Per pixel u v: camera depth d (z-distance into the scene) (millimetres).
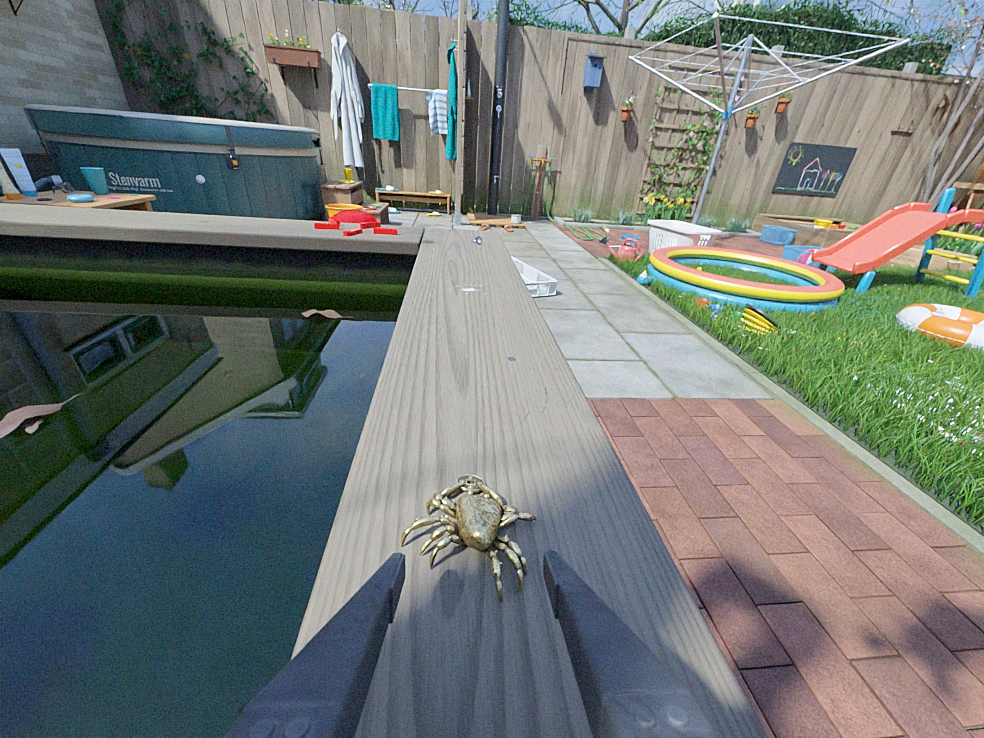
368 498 214
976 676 689
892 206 5419
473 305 486
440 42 4069
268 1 3789
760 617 751
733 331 1914
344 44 3896
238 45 3927
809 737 596
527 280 2583
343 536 192
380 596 122
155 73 3931
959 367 1820
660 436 1226
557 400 312
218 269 812
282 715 80
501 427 277
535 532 202
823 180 5140
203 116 4183
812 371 1661
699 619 169
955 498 1031
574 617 113
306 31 3924
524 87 4332
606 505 221
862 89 4665
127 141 2542
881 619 764
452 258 681
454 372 339
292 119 4271
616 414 1312
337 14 3884
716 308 2171
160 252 787
